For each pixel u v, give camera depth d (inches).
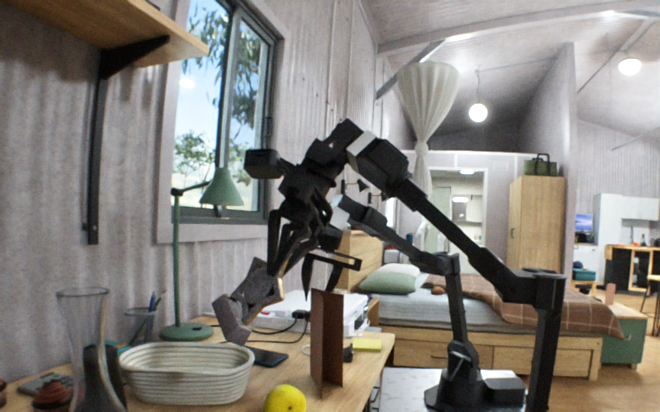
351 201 29.20
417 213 231.40
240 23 52.01
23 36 20.20
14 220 21.80
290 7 65.38
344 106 107.40
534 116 247.67
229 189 33.90
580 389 88.53
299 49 71.84
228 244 53.22
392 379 45.06
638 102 231.77
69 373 23.90
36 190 23.56
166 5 34.45
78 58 25.64
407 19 133.00
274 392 20.61
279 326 41.29
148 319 30.75
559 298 16.97
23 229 22.96
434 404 37.77
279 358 31.44
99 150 28.72
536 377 17.74
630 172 297.42
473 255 17.61
